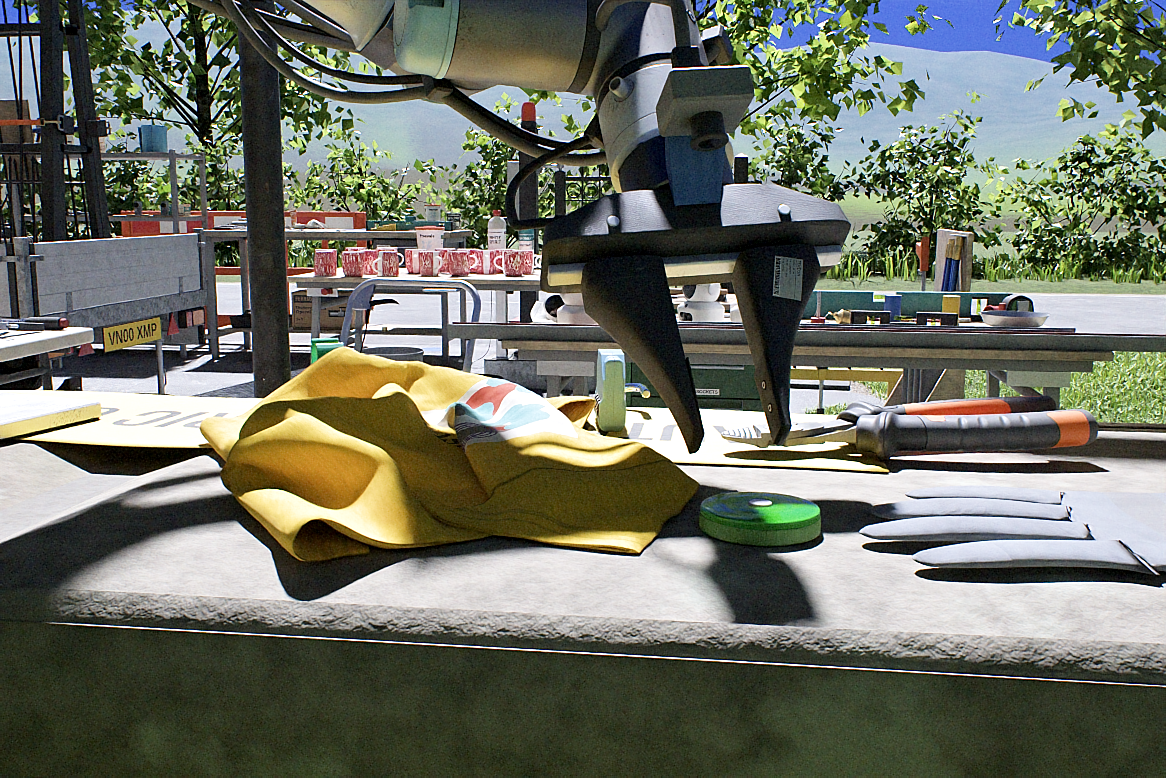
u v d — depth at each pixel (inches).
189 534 18.01
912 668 14.07
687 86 18.77
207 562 16.99
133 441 24.60
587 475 19.73
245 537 17.86
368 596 16.10
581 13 22.31
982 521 17.38
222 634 15.28
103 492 22.49
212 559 17.06
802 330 87.98
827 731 14.33
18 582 16.86
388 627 15.08
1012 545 16.30
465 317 315.25
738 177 252.87
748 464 22.62
